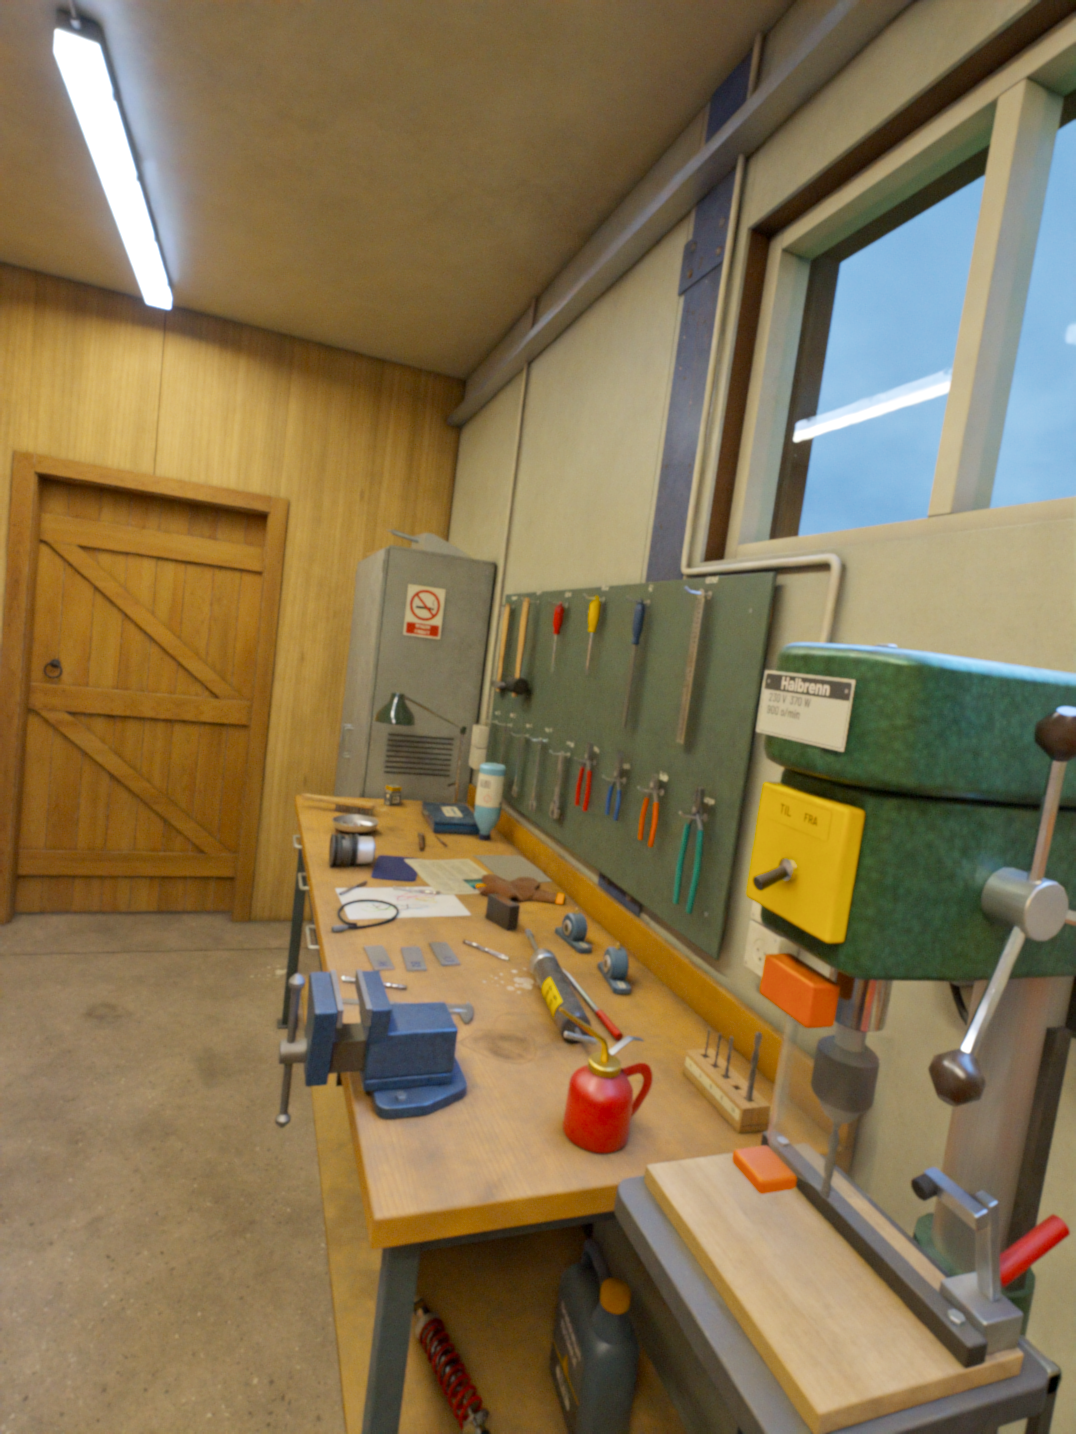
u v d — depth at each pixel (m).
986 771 0.535
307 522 3.769
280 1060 1.060
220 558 3.750
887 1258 0.619
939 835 0.547
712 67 1.706
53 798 3.653
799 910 0.573
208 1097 2.470
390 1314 0.929
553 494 2.571
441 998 1.424
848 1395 0.515
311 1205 2.069
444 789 3.160
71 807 3.684
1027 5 1.026
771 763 1.379
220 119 2.102
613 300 2.236
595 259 2.397
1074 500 0.963
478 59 1.768
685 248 1.834
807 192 1.466
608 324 2.255
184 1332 1.667
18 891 3.652
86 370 3.379
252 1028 2.910
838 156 1.357
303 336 3.621
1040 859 0.527
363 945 1.617
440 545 3.033
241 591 3.821
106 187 2.359
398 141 2.097
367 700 3.045
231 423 3.600
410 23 1.690
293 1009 1.067
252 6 1.700
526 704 2.553
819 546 1.398
